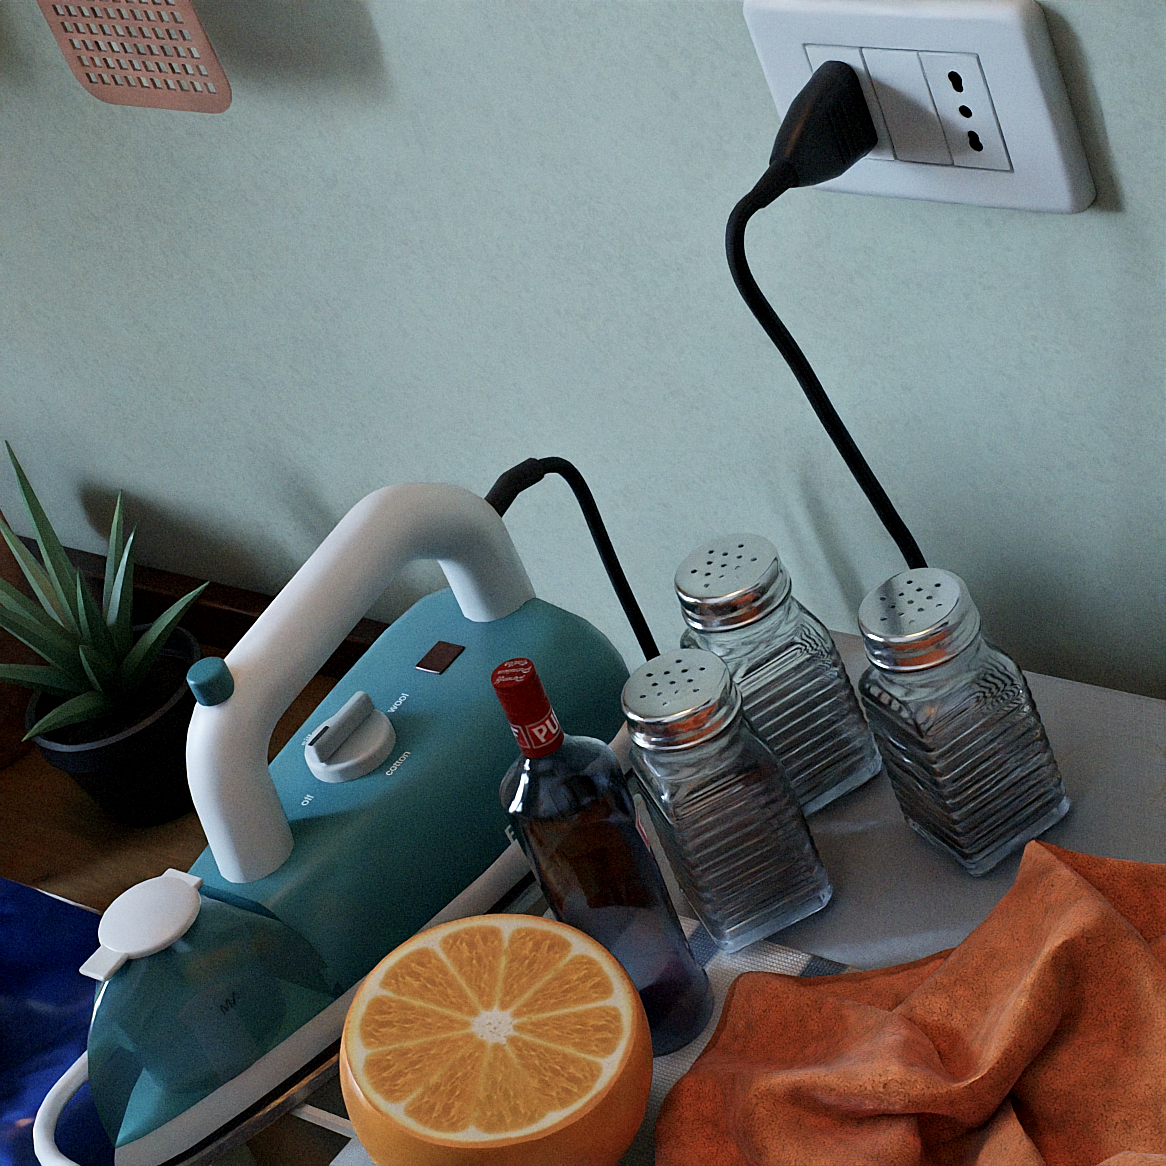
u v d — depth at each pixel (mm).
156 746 1458
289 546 1520
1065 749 1109
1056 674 1213
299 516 1495
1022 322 1094
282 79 1271
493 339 1299
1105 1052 962
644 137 1154
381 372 1368
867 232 1113
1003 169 1037
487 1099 971
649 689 1049
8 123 1424
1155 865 1019
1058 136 1013
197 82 1309
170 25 1219
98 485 1601
